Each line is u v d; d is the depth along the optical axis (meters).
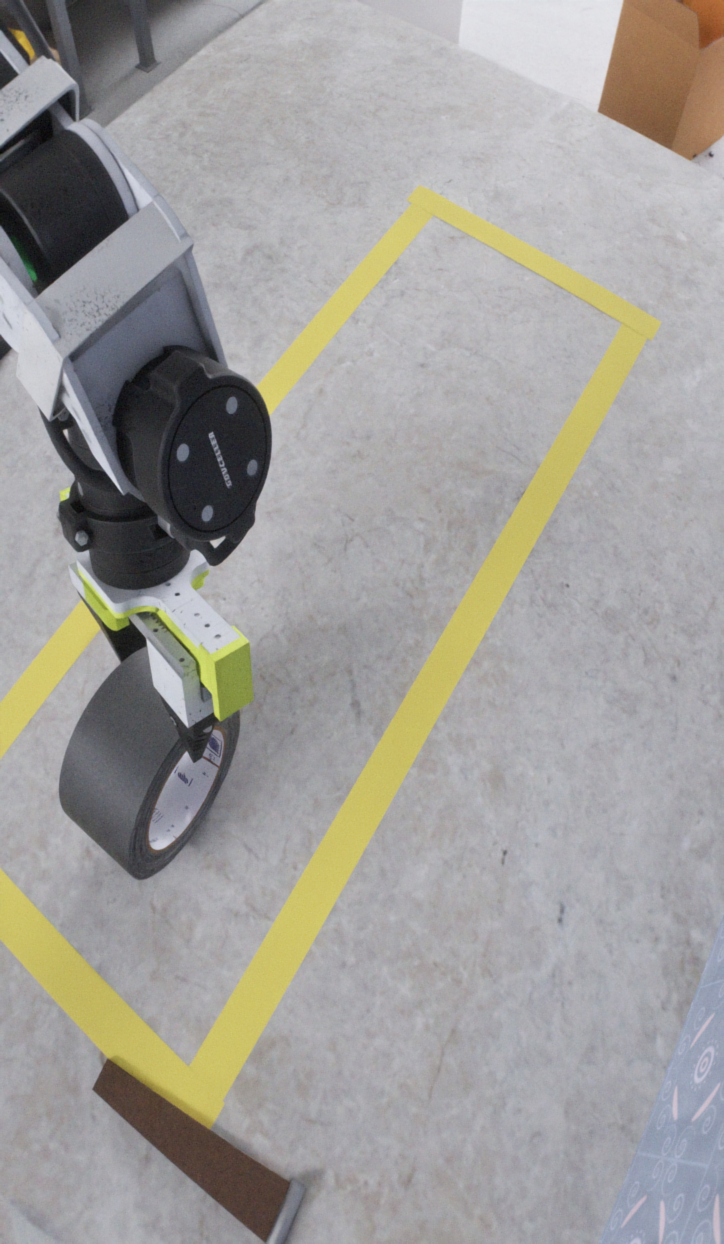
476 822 0.525
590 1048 0.467
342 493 0.635
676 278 0.758
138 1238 0.418
